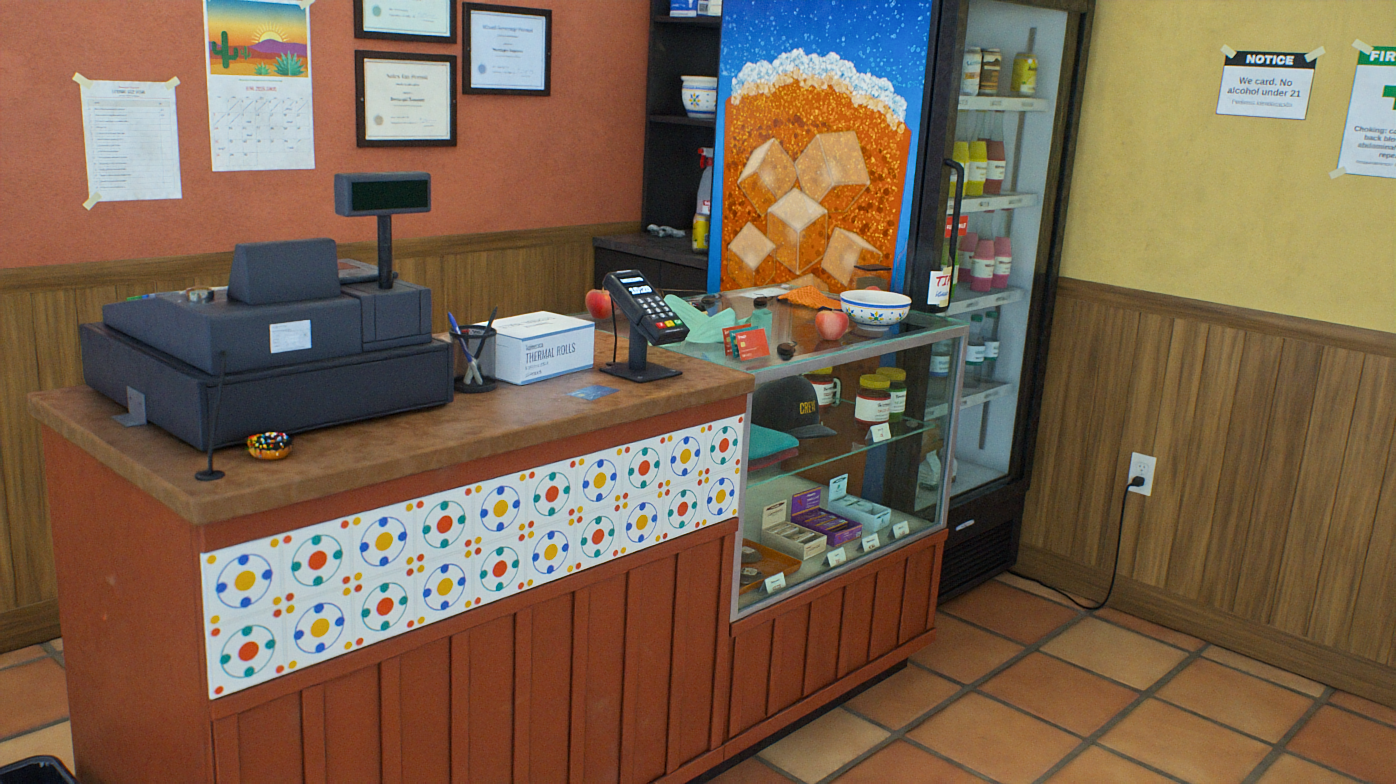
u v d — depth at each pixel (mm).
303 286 1715
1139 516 3347
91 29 2695
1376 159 2801
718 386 2109
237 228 3048
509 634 1910
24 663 2817
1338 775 2653
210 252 3010
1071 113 3193
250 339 1628
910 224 2857
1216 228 3081
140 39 2776
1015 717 2816
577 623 2009
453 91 3407
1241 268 3053
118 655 1758
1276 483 3073
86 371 1852
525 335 2015
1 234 2653
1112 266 3292
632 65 3908
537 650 1965
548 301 3864
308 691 1643
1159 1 3093
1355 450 2929
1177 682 3029
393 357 1781
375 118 3256
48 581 2893
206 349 1594
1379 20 2753
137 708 1736
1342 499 2967
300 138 3118
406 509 1697
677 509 2136
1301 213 2934
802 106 3026
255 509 1498
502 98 3559
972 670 3031
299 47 3061
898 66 2811
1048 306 3336
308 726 1655
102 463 1679
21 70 2610
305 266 1714
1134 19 3145
